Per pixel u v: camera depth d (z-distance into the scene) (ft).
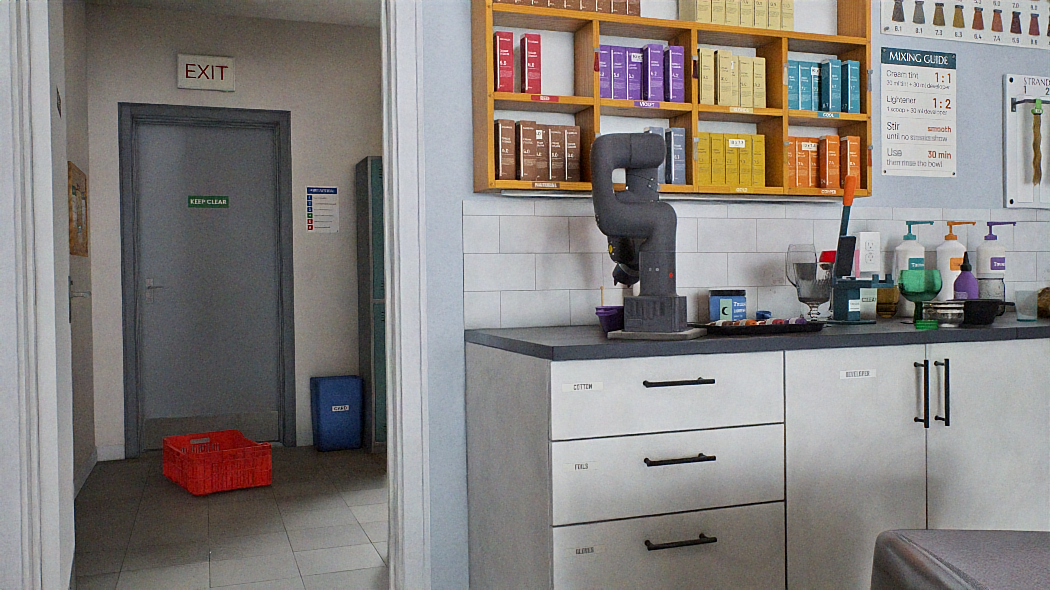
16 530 6.516
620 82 7.890
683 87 7.932
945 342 6.818
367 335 17.957
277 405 19.013
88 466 16.051
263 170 18.862
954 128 9.467
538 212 7.879
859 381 6.615
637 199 6.934
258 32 18.301
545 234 7.904
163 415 18.255
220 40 18.055
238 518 13.037
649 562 6.042
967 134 9.549
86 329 16.436
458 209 7.659
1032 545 3.597
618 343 5.893
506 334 6.977
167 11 17.715
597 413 5.899
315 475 15.833
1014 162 9.703
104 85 17.348
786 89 8.242
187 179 18.358
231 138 18.638
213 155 18.523
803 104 8.547
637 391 5.997
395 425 7.554
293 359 18.545
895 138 9.207
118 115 17.377
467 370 7.602
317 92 18.713
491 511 7.030
